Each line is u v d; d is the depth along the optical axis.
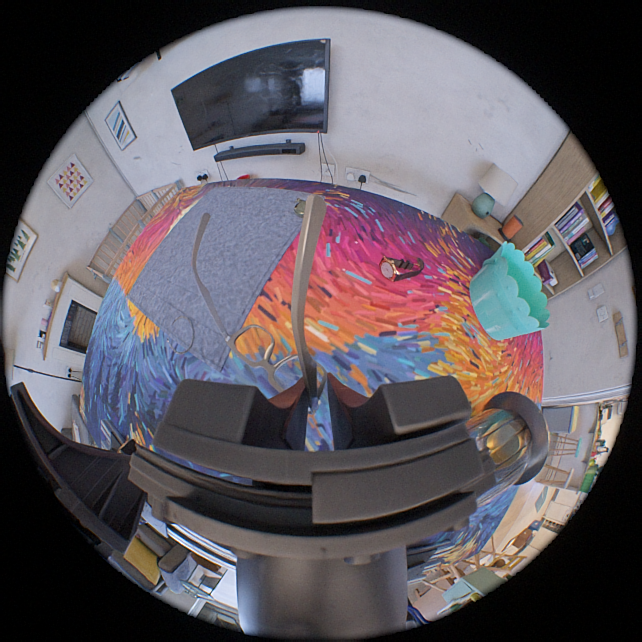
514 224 0.432
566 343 0.348
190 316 0.263
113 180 0.553
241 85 0.233
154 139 0.431
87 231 0.547
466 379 0.236
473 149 0.348
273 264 0.293
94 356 0.227
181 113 0.288
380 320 0.268
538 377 0.221
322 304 0.275
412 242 0.323
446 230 0.347
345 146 0.654
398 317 0.270
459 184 0.590
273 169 0.892
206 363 0.240
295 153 0.691
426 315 0.271
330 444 0.212
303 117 0.455
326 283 0.286
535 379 0.221
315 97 0.337
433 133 0.393
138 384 0.222
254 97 0.322
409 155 0.581
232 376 0.239
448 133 0.349
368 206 0.356
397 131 0.471
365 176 0.809
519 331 0.185
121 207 0.879
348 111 0.434
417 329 0.264
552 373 0.434
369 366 0.246
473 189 0.562
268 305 0.274
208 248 0.310
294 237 0.313
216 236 0.321
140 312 0.270
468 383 0.234
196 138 0.515
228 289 0.278
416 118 0.355
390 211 0.354
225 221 0.336
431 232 0.338
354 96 0.338
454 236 0.342
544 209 0.231
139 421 0.198
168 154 0.634
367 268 0.297
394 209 0.358
